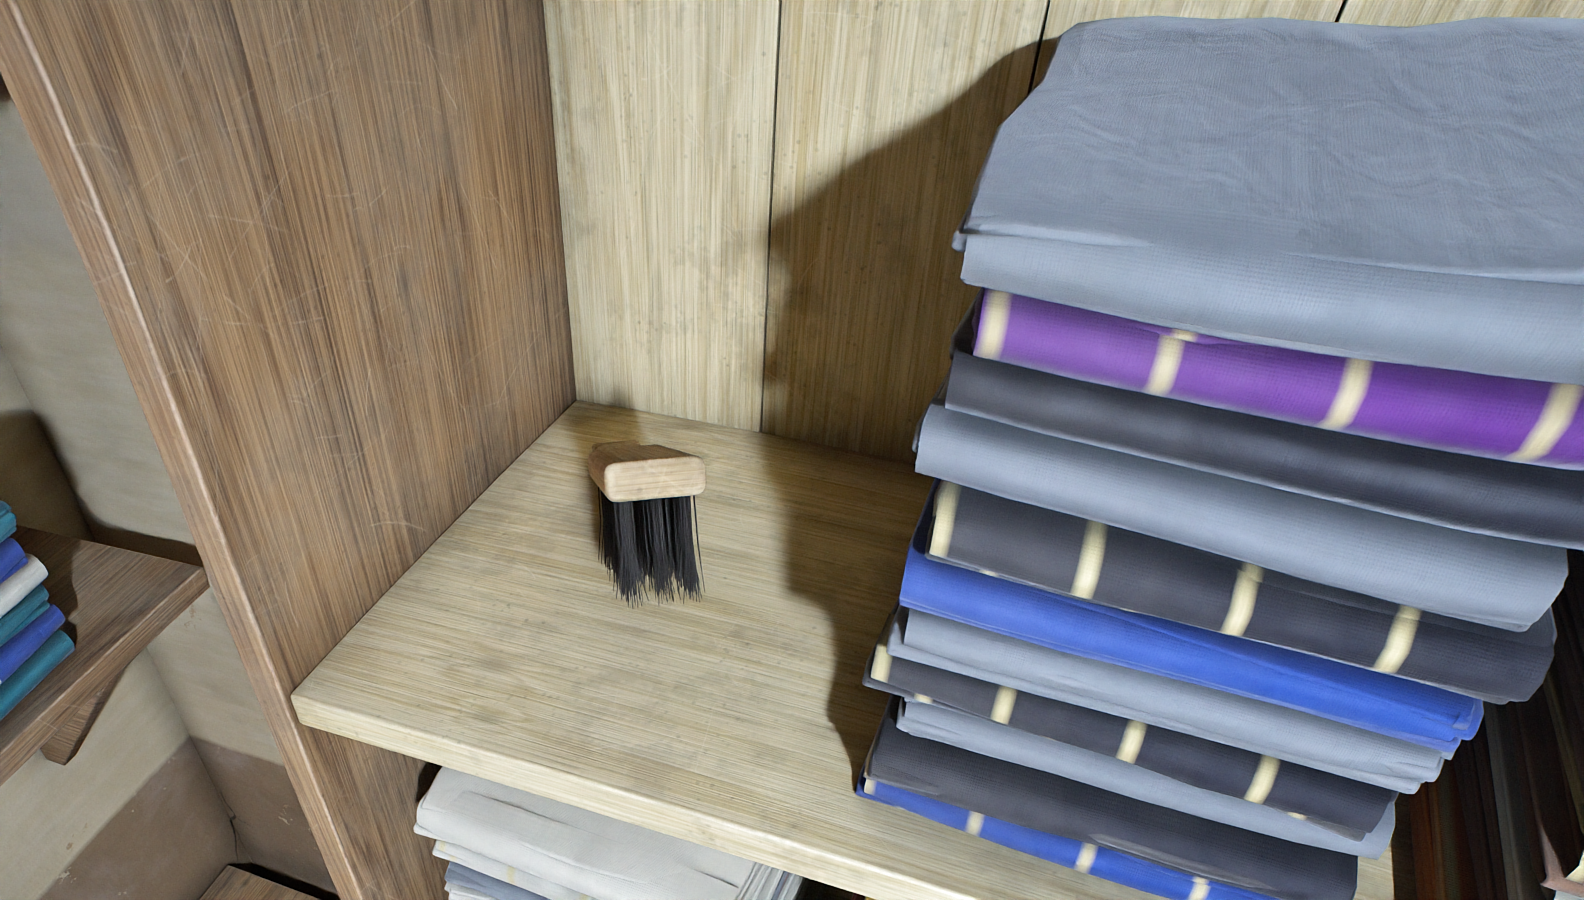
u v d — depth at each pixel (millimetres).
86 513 1009
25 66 293
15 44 289
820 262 551
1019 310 267
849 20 459
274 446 437
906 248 527
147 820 1243
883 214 519
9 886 1069
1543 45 331
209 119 348
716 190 543
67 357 851
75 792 1120
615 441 644
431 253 490
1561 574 260
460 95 469
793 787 454
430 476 556
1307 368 247
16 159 716
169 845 1294
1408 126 290
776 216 541
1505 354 222
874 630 519
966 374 293
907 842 433
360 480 501
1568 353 218
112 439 909
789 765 462
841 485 605
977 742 390
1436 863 399
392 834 640
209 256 369
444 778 596
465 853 597
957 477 315
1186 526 289
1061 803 389
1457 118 291
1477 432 240
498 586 550
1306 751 326
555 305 617
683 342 621
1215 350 252
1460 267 221
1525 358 221
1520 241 230
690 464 403
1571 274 214
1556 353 218
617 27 498
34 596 736
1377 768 321
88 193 318
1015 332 268
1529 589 262
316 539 484
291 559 472
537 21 504
